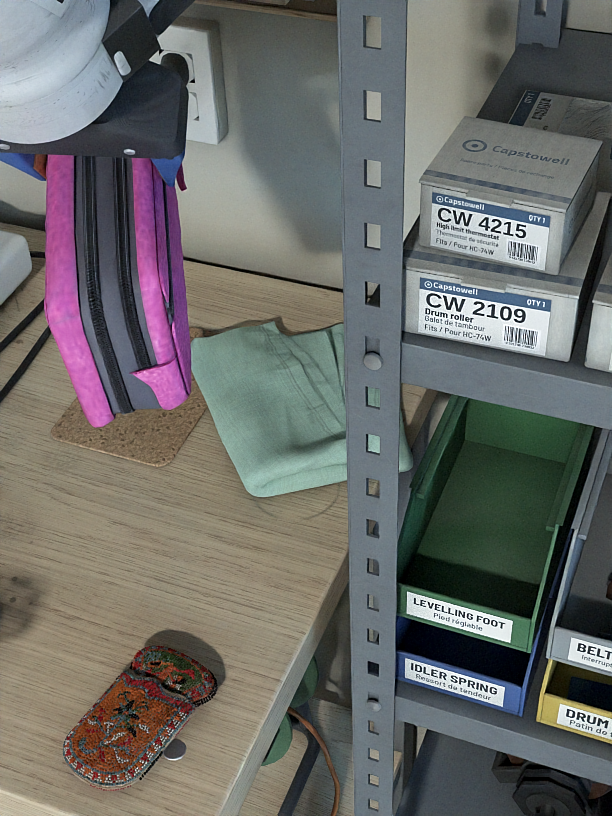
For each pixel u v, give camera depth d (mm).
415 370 701
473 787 1257
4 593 966
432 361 692
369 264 661
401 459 1047
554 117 873
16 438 1101
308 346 1163
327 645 1684
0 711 885
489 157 664
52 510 1033
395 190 624
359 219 644
